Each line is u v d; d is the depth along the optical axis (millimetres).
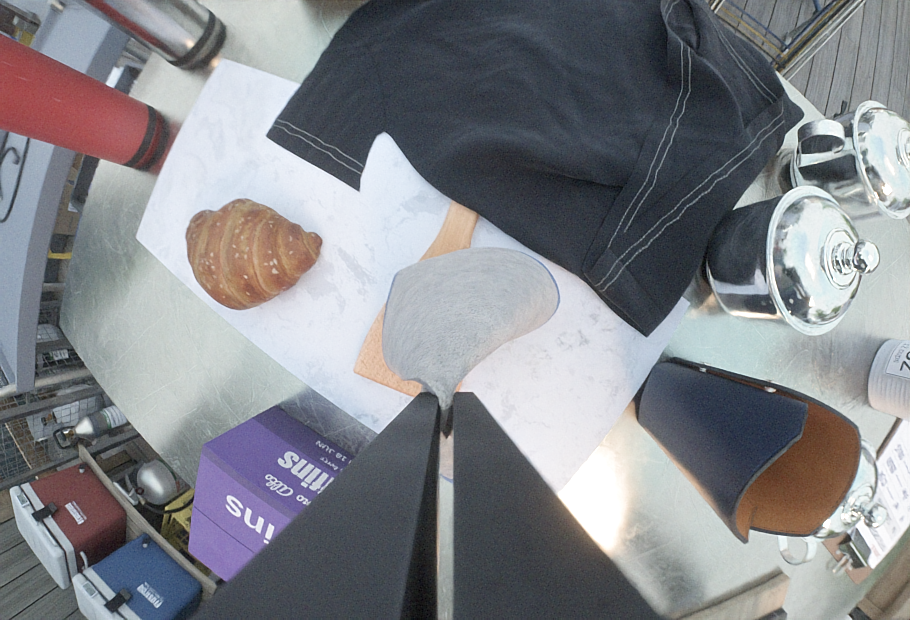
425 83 215
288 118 228
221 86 235
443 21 207
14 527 620
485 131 198
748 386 133
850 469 86
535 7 198
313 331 241
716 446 117
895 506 180
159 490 888
